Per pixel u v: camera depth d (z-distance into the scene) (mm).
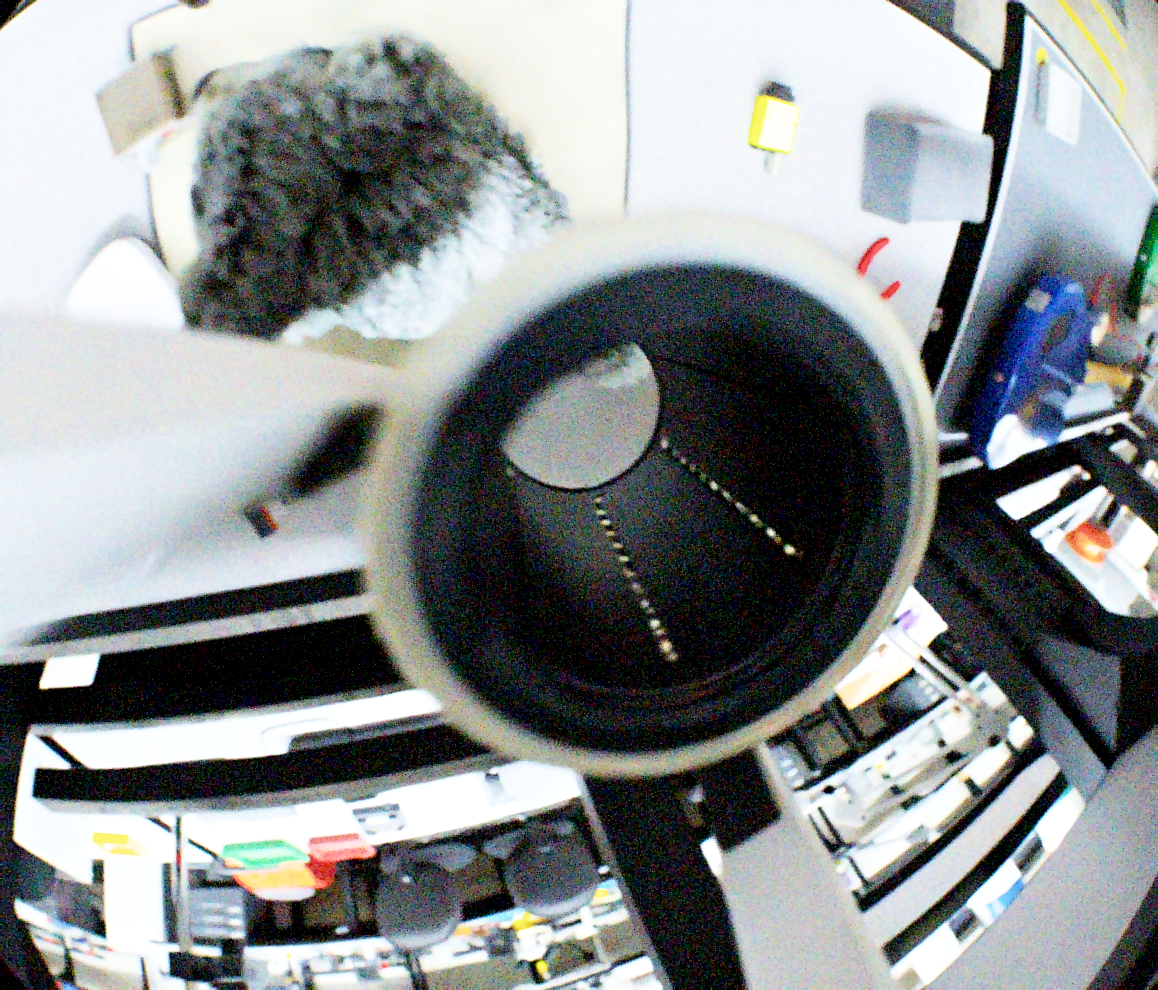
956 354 564
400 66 91
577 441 441
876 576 51
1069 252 532
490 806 913
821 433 53
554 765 51
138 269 211
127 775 351
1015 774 625
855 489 52
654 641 66
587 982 2142
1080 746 328
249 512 335
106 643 336
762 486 72
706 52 268
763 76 288
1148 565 2728
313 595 409
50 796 290
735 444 81
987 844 385
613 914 2781
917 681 3401
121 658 495
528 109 264
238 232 104
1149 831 127
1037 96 341
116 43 130
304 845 808
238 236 106
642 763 54
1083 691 345
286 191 109
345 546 418
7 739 286
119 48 134
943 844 553
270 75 100
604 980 2238
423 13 204
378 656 534
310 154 104
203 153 98
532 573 72
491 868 2975
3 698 312
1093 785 302
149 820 602
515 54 238
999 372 547
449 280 206
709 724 54
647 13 241
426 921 1620
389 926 1606
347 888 2134
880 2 257
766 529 70
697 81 281
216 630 379
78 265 201
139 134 161
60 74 118
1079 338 551
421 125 109
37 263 183
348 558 427
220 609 381
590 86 264
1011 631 445
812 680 55
